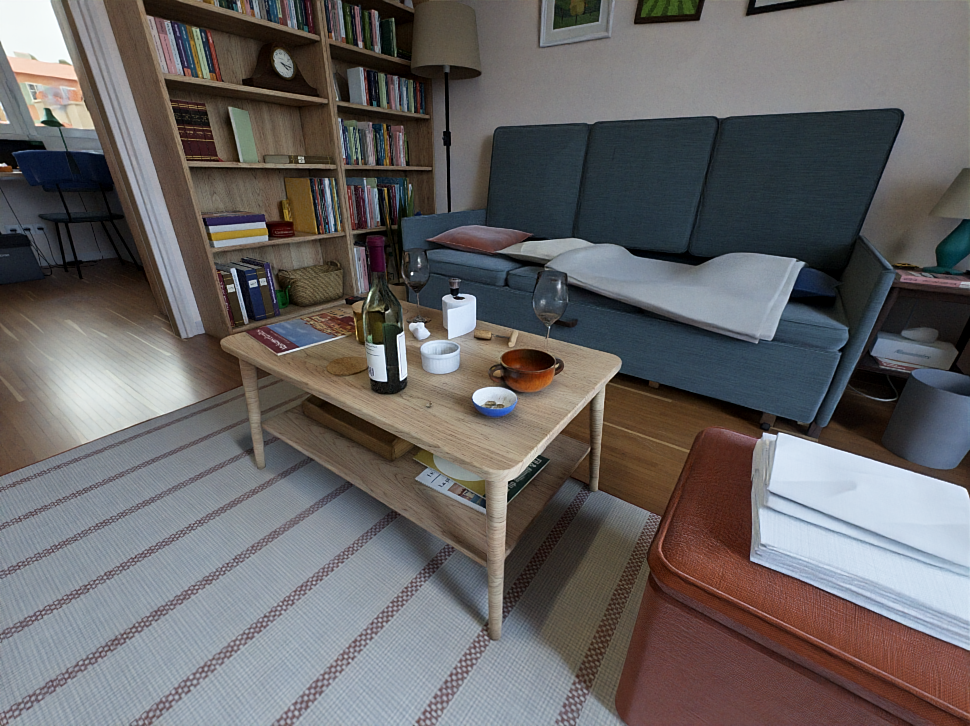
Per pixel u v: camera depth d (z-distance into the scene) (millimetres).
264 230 2094
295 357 978
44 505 1106
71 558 960
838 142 1662
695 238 2031
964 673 411
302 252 2579
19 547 986
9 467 1247
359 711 700
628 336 1637
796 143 1733
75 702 708
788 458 594
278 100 2124
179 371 1833
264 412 1534
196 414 1514
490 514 698
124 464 1259
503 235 2209
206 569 939
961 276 1446
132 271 3475
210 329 2196
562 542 1022
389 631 820
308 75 2204
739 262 1486
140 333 2229
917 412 1302
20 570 932
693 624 528
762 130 1792
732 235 1929
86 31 1635
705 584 502
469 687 735
